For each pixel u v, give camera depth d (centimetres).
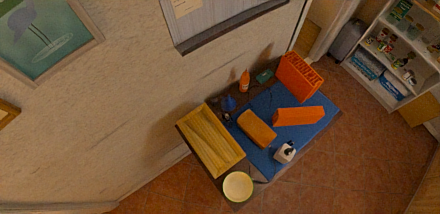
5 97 31.9
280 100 103.7
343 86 192.6
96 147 72.9
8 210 53.7
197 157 92.2
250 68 111.0
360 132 167.6
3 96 31.4
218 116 101.5
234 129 97.6
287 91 106.2
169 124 101.3
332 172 153.1
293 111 86.7
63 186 76.4
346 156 158.3
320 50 191.0
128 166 108.8
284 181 153.4
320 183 149.9
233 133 96.7
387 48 151.5
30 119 41.2
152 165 134.5
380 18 132.5
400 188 138.4
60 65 36.5
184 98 90.2
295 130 95.5
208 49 72.3
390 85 161.3
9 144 40.3
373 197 138.7
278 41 105.5
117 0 36.2
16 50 27.3
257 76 108.8
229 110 101.9
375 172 148.6
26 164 50.3
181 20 52.0
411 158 149.7
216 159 77.4
